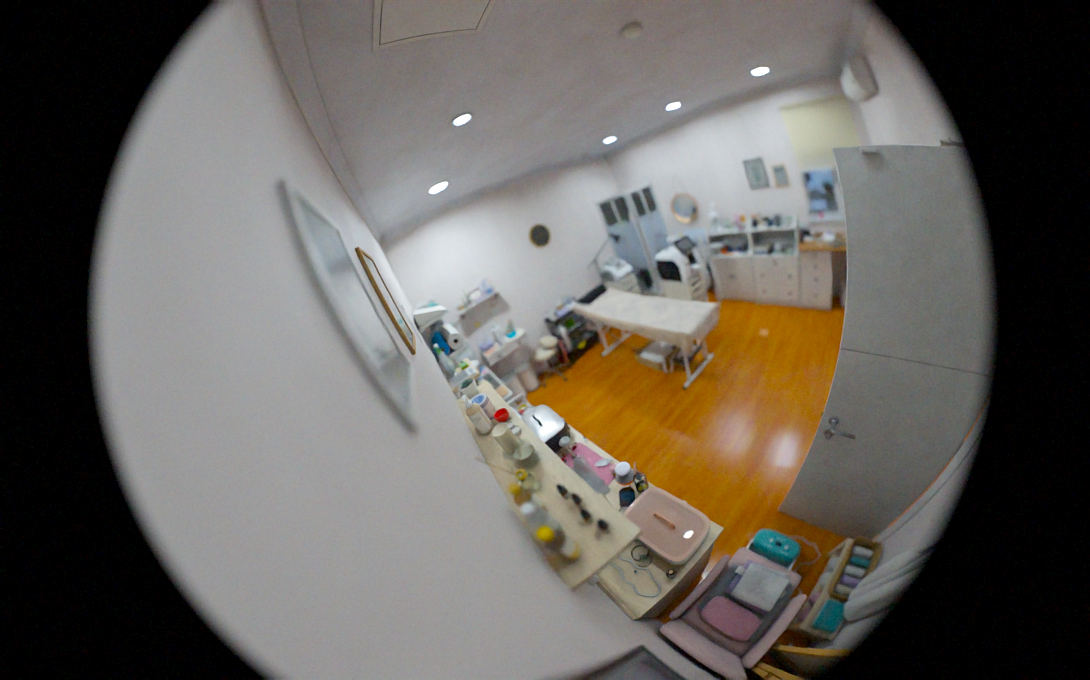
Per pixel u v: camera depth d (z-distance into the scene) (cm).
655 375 286.9
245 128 10.8
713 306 224.6
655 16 59.4
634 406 259.7
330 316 27.8
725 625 34.2
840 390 50.1
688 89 168.2
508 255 363.7
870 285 32.8
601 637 20.4
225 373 6.5
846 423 48.1
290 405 11.8
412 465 27.0
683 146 301.9
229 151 8.4
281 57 17.0
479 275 346.7
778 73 110.4
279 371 12.2
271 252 16.6
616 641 21.2
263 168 16.5
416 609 7.9
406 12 32.4
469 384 136.5
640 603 51.0
